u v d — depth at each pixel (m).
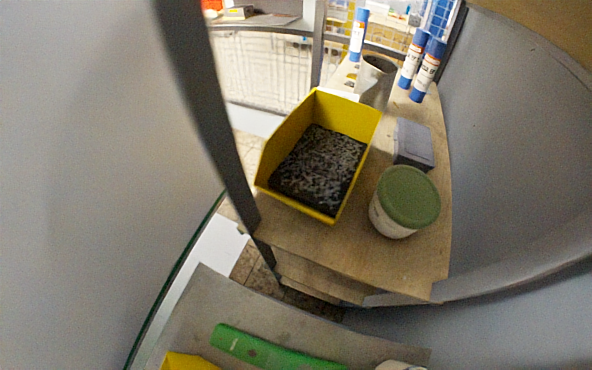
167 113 0.297
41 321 0.098
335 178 0.386
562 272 0.094
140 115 0.247
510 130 0.273
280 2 0.774
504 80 0.293
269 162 0.361
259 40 3.247
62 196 0.154
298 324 0.305
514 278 0.134
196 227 0.501
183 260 0.507
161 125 0.295
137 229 0.308
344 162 0.406
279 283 1.083
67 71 0.112
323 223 0.377
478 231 0.319
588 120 0.072
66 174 0.156
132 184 0.275
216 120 0.162
